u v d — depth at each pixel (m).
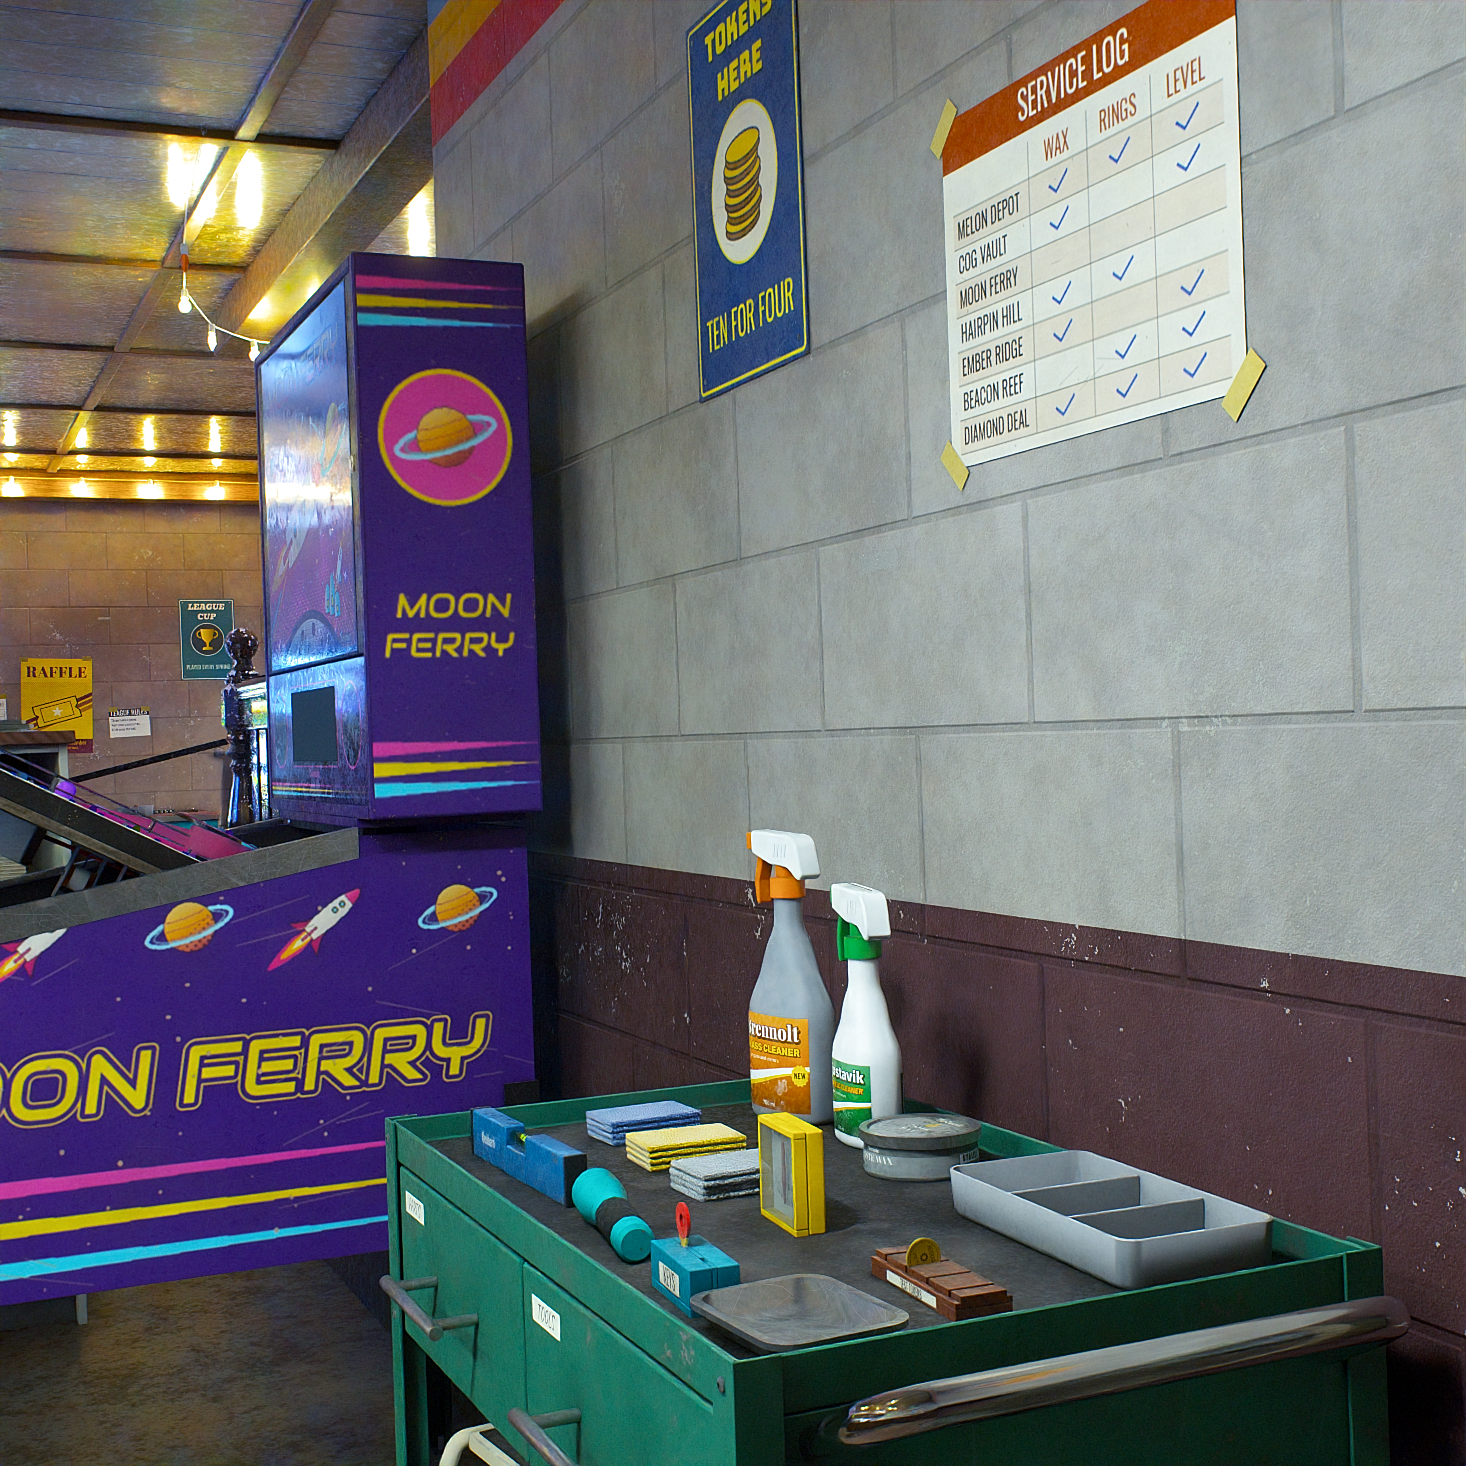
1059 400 1.620
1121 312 1.536
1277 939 1.391
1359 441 1.297
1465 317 1.208
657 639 2.477
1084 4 1.571
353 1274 4.287
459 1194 1.533
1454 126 1.212
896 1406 0.981
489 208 3.077
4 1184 2.435
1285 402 1.364
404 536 2.565
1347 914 1.323
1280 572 1.374
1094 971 1.603
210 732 10.628
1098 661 1.583
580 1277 1.267
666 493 2.432
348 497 2.611
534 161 2.864
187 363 7.517
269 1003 2.571
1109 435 1.558
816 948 2.083
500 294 2.622
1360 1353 1.160
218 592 10.653
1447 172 1.218
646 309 2.473
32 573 10.261
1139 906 1.543
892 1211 1.435
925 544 1.837
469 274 2.605
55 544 10.310
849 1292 1.166
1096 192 1.562
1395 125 1.258
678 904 2.442
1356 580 1.304
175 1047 2.521
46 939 2.458
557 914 2.885
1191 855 1.479
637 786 2.561
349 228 5.090
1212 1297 1.163
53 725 10.296
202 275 6.141
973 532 1.756
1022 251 1.664
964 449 1.763
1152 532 1.510
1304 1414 1.190
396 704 2.558
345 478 2.623
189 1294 4.331
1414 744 1.260
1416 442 1.250
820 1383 1.055
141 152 4.870
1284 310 1.362
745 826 2.244
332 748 2.756
